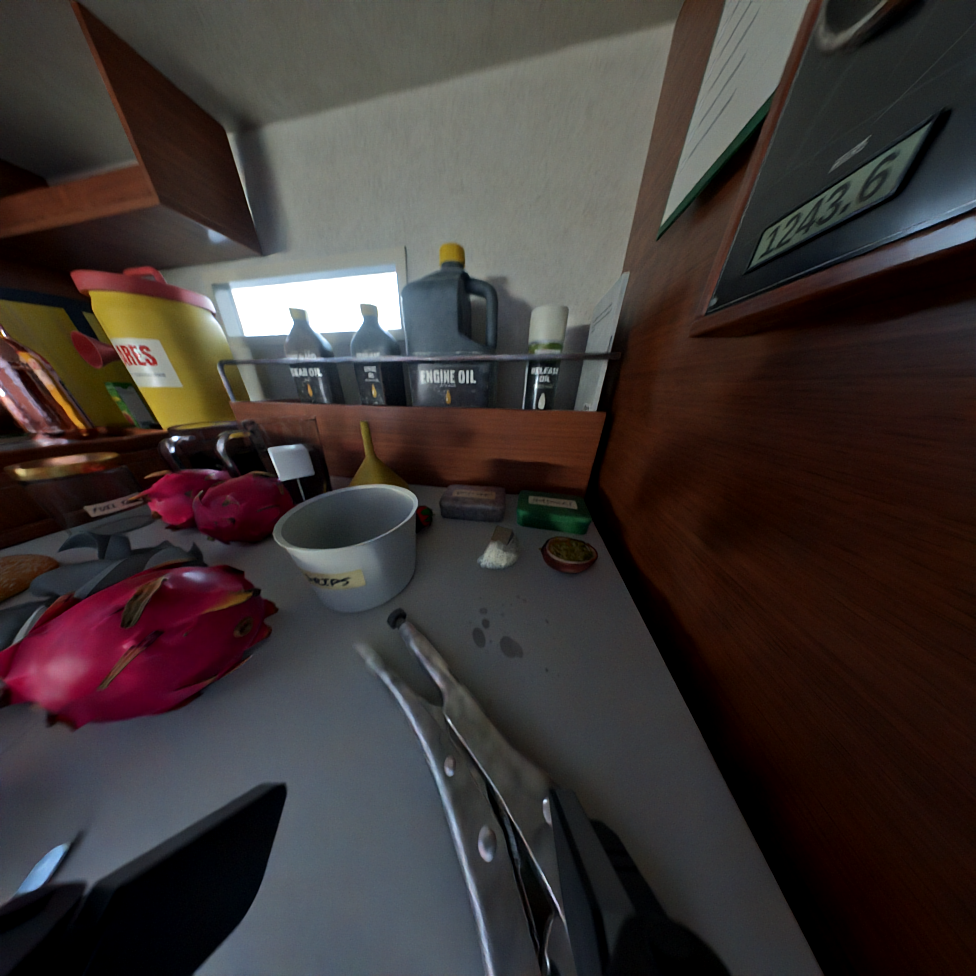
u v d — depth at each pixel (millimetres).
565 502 365
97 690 118
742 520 162
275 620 211
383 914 94
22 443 389
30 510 328
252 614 170
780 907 96
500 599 234
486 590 245
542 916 94
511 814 107
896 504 98
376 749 137
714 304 160
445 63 381
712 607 178
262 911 94
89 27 335
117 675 120
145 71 384
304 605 226
